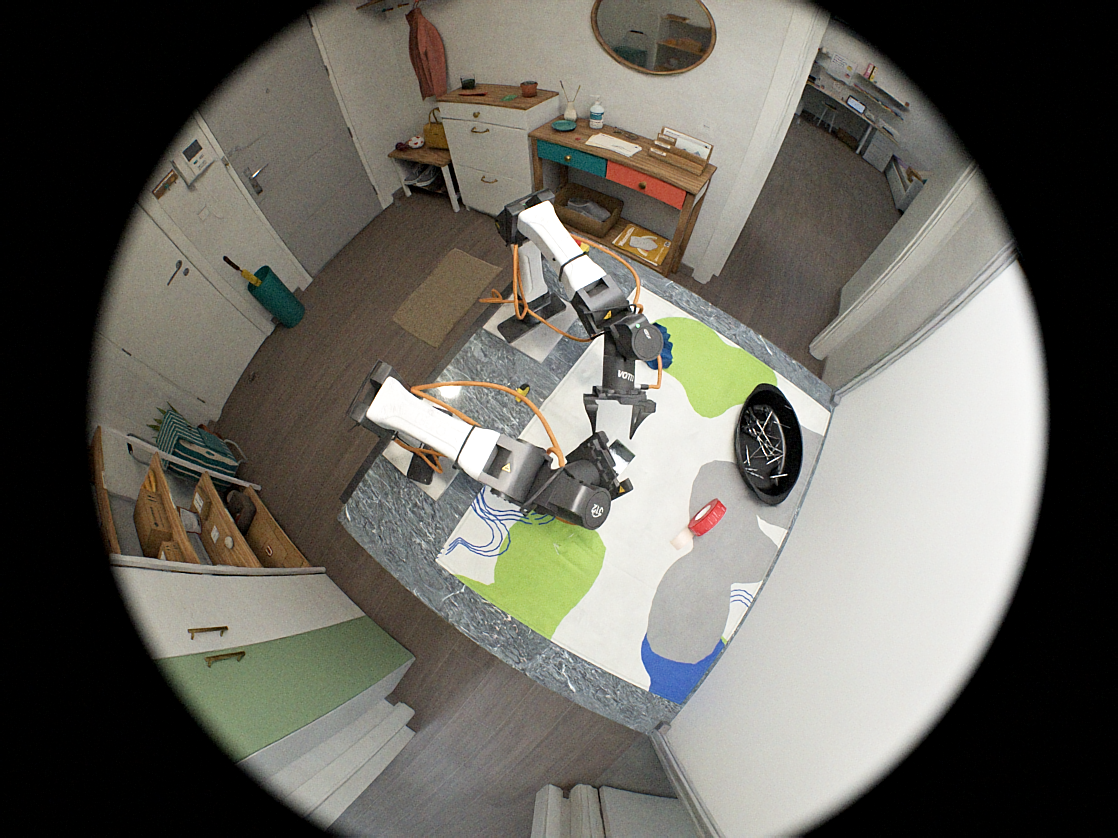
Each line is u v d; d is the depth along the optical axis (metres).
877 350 1.213
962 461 0.312
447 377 0.970
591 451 0.563
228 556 0.997
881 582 0.397
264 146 1.026
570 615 0.778
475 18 0.918
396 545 0.824
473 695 1.304
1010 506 0.164
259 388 1.795
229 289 1.407
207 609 0.521
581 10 0.772
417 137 1.810
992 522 0.192
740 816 0.226
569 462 0.601
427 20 0.900
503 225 0.624
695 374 0.975
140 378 0.912
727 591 0.789
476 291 1.964
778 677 0.485
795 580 0.673
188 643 0.346
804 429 0.924
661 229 1.846
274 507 1.560
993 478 0.219
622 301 0.585
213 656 0.380
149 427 1.069
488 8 0.840
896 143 2.349
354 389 1.786
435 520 0.848
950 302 0.414
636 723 0.675
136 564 0.341
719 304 1.963
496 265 2.039
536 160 1.495
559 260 0.574
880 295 1.206
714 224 1.599
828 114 3.184
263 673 0.525
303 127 1.175
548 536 0.840
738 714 0.494
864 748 0.172
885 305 1.230
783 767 0.268
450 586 0.796
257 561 1.012
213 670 0.359
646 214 1.809
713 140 1.174
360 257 2.106
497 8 0.836
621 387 0.611
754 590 0.786
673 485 0.876
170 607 0.370
